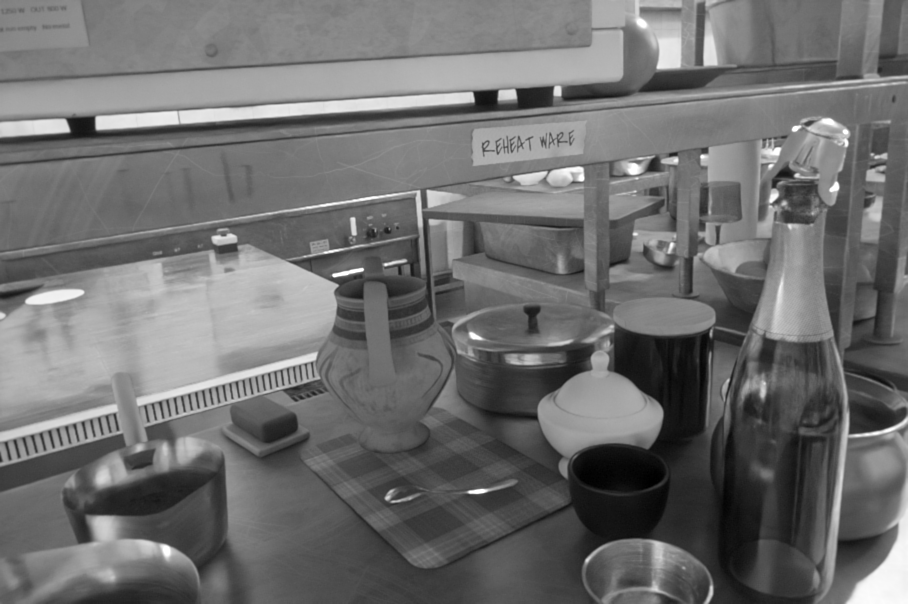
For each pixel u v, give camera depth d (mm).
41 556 311
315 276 2077
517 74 407
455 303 4366
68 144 322
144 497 666
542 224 1462
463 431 810
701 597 498
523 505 658
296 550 617
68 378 1387
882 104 681
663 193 3122
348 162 371
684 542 594
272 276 2111
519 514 644
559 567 573
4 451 1148
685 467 708
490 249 1629
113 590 320
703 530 608
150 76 389
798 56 1093
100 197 307
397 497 672
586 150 468
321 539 630
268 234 2979
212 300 1888
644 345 723
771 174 457
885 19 1021
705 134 536
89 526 552
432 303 3611
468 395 880
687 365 719
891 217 951
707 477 688
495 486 683
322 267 3162
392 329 719
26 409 1251
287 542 629
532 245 1501
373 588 562
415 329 731
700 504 645
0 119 389
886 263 969
